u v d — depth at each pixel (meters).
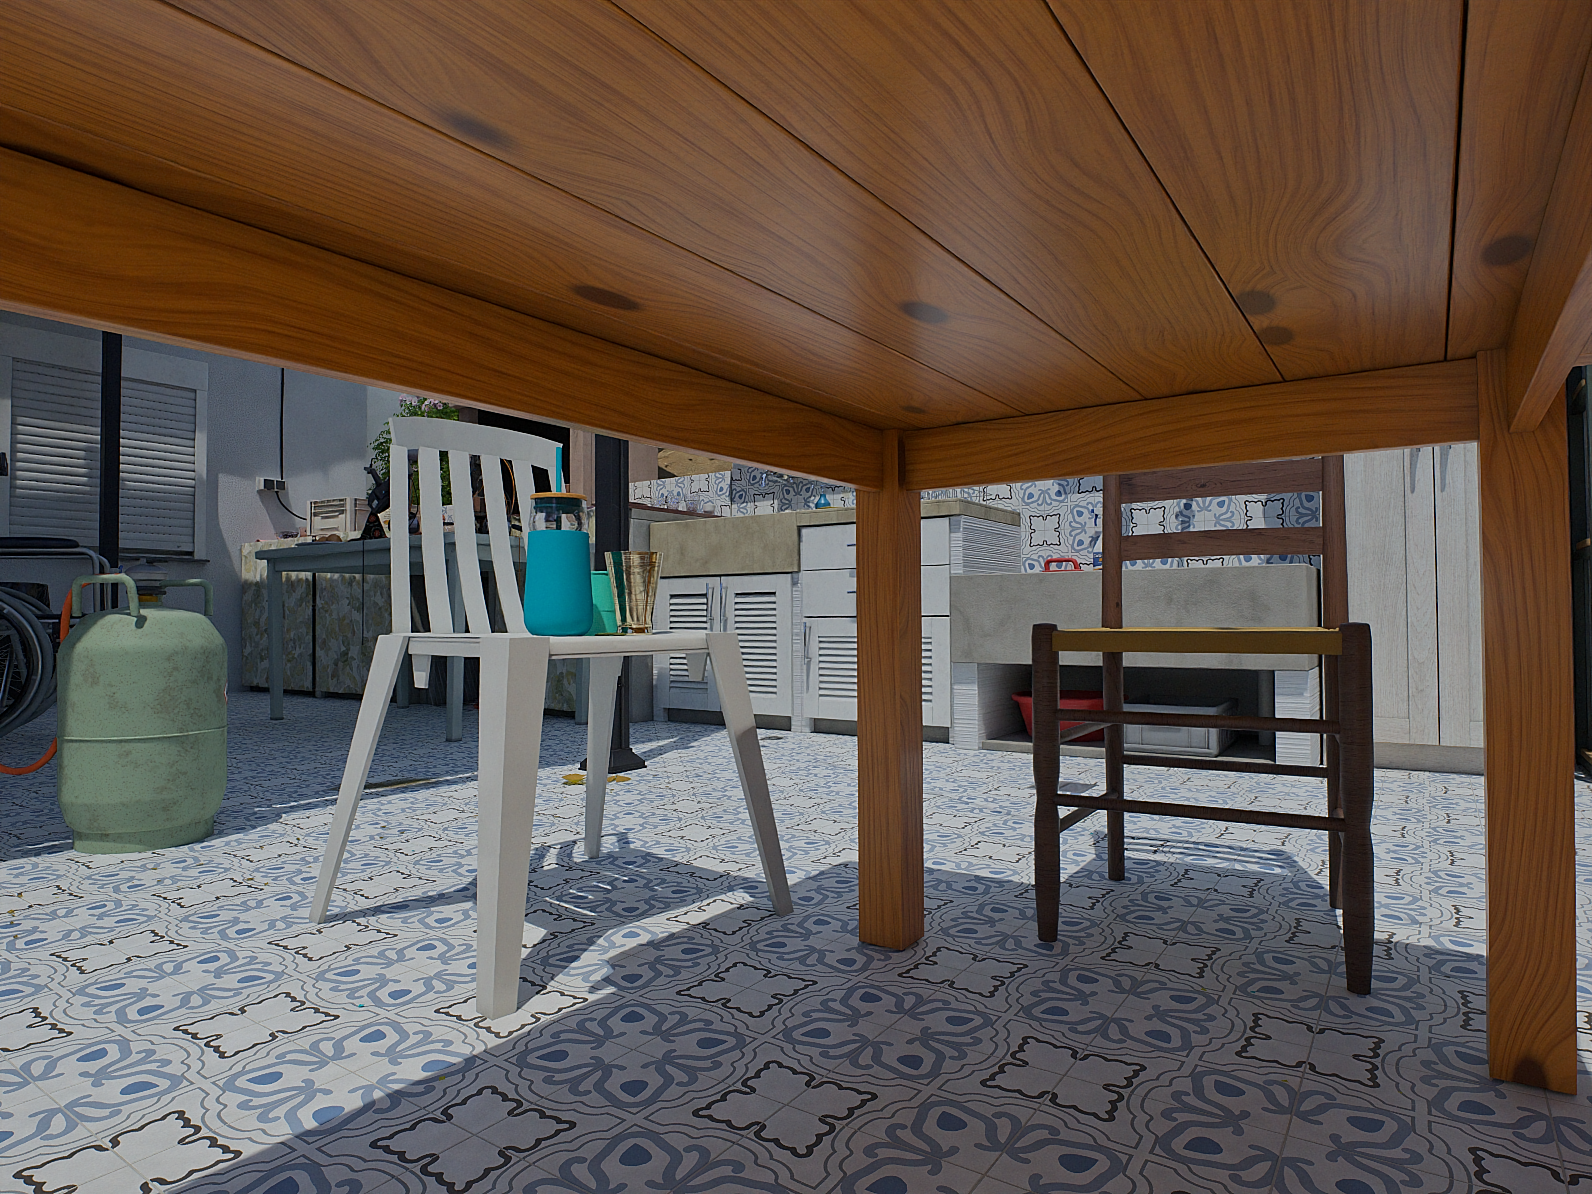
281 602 4.266
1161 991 1.123
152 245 0.551
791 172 0.538
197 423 5.716
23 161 0.498
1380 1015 1.045
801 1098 0.881
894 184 0.554
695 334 0.847
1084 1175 0.753
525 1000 1.113
